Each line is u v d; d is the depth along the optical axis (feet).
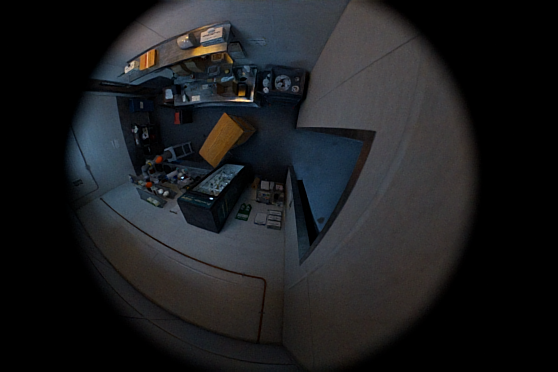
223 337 1.415
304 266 2.145
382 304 0.385
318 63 2.945
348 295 0.735
